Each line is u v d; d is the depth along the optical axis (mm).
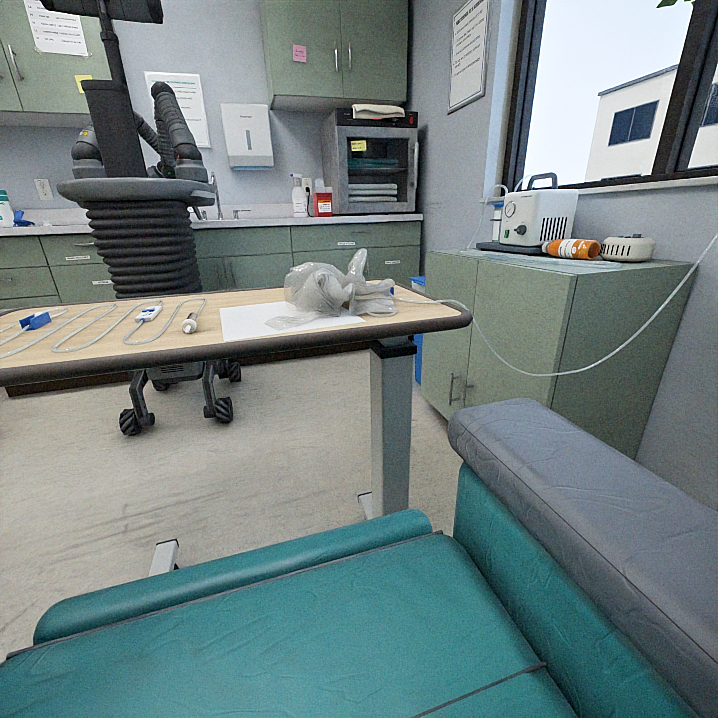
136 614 425
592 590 273
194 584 450
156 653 350
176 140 1491
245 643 356
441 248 2185
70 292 1879
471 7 1627
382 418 736
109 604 429
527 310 979
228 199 2447
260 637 361
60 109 1816
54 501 1250
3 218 2032
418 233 2306
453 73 1819
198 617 381
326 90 2114
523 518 341
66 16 1706
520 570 372
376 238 2239
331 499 1217
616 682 275
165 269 1407
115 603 430
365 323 511
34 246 1767
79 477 1366
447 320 511
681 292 953
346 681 324
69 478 1362
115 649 355
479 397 1258
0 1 1631
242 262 2066
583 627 300
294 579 422
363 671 331
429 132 2138
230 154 2250
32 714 309
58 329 533
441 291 1413
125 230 1331
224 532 1102
